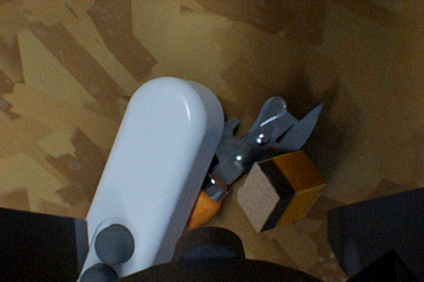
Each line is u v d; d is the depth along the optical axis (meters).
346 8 0.212
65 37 0.208
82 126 0.225
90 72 0.215
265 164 0.216
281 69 0.221
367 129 0.237
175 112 0.190
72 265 0.146
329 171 0.246
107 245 0.195
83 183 0.237
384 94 0.230
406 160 0.246
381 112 0.234
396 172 0.249
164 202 0.194
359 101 0.231
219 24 0.211
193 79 0.220
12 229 0.114
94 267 0.199
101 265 0.201
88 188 0.239
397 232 0.117
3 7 0.201
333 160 0.243
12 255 0.114
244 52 0.217
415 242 0.110
